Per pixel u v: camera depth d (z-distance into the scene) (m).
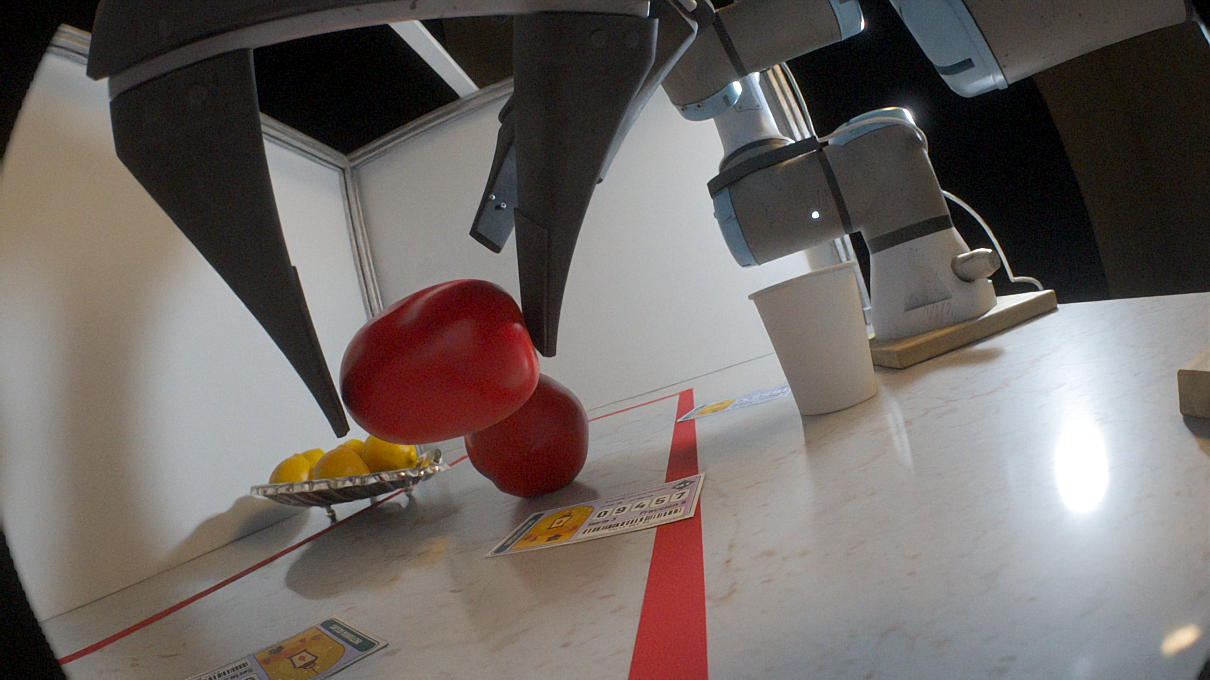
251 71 0.074
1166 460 0.085
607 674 0.111
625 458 0.387
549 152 0.126
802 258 0.888
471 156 0.953
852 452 0.221
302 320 0.107
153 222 0.456
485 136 0.950
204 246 0.081
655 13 0.192
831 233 0.452
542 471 0.328
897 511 0.146
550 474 0.332
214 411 0.515
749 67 0.366
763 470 0.244
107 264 0.371
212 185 0.075
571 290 0.935
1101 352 0.192
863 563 0.124
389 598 0.203
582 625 0.142
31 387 0.229
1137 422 0.113
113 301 0.377
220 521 0.467
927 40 0.114
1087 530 0.085
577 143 0.127
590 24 0.108
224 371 0.551
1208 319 0.138
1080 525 0.088
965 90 0.129
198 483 0.453
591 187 0.139
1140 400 0.124
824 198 0.428
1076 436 0.131
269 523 0.549
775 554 0.151
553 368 0.941
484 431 0.322
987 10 0.096
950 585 0.097
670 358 0.918
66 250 0.300
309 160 0.857
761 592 0.130
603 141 0.131
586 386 0.935
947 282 0.379
